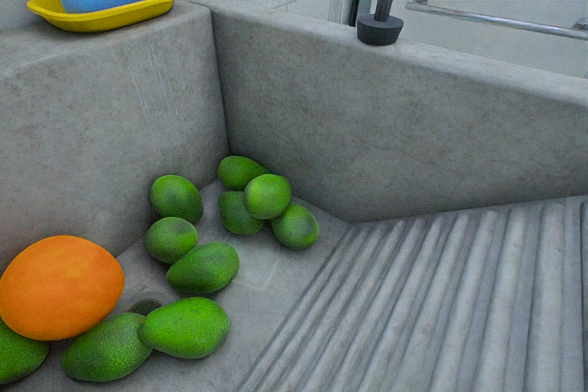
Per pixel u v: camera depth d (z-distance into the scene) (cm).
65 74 26.0
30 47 25.5
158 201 37.4
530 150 25.1
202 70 38.4
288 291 36.9
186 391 29.4
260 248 41.2
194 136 42.3
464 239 28.3
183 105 38.3
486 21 63.4
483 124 26.0
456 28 72.5
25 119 25.0
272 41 33.5
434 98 27.1
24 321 24.7
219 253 34.4
